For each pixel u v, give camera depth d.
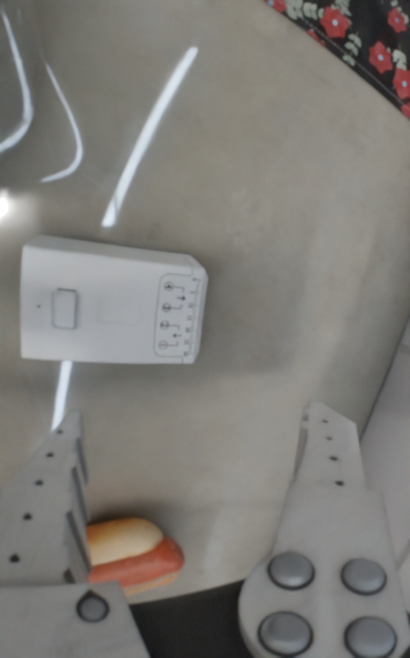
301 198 0.174
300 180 0.172
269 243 0.166
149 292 0.109
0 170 0.087
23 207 0.095
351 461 0.076
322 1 0.158
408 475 0.193
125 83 0.112
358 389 0.222
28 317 0.082
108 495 0.124
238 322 0.162
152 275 0.109
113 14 0.102
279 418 0.185
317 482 0.065
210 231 0.147
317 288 0.189
